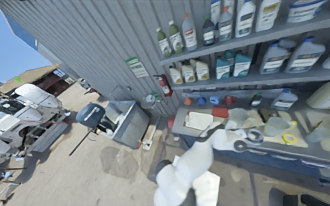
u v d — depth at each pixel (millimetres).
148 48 1067
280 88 819
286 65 579
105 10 881
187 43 683
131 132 1894
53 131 4518
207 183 751
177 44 727
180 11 703
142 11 789
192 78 928
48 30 1394
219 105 1047
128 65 1377
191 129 1004
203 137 457
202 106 1139
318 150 529
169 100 1744
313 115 640
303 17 392
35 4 1086
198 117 1059
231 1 503
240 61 646
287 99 665
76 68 2073
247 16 462
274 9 415
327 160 493
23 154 3007
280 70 623
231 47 546
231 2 506
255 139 683
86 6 907
